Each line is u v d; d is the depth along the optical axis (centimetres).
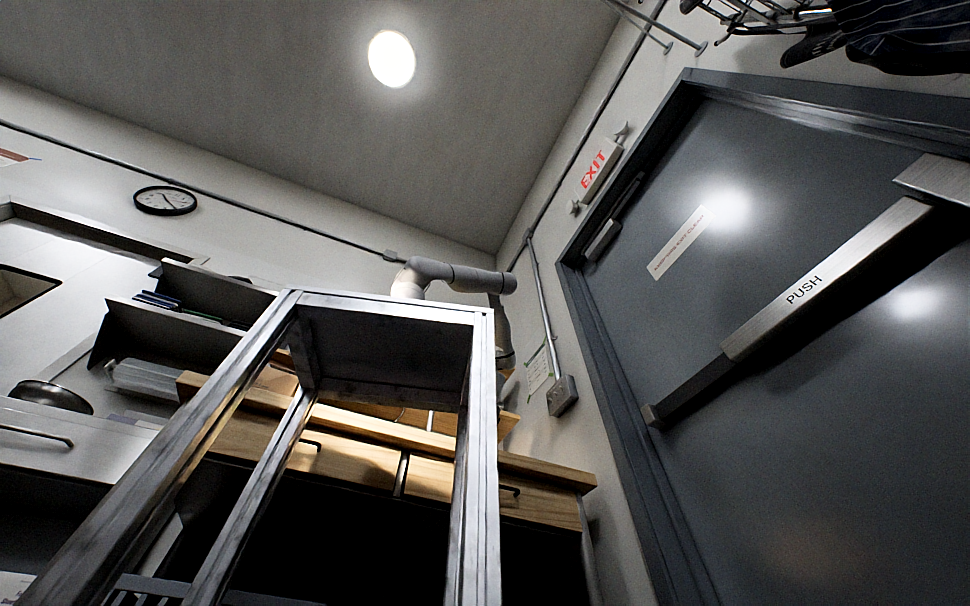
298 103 273.6
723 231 107.8
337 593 117.1
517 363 203.7
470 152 289.7
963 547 49.9
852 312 70.9
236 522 56.0
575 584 104.3
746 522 76.4
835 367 70.6
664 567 79.4
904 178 65.3
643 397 116.5
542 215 250.2
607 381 123.8
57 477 88.4
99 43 255.8
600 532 101.7
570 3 228.2
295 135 288.6
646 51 177.3
